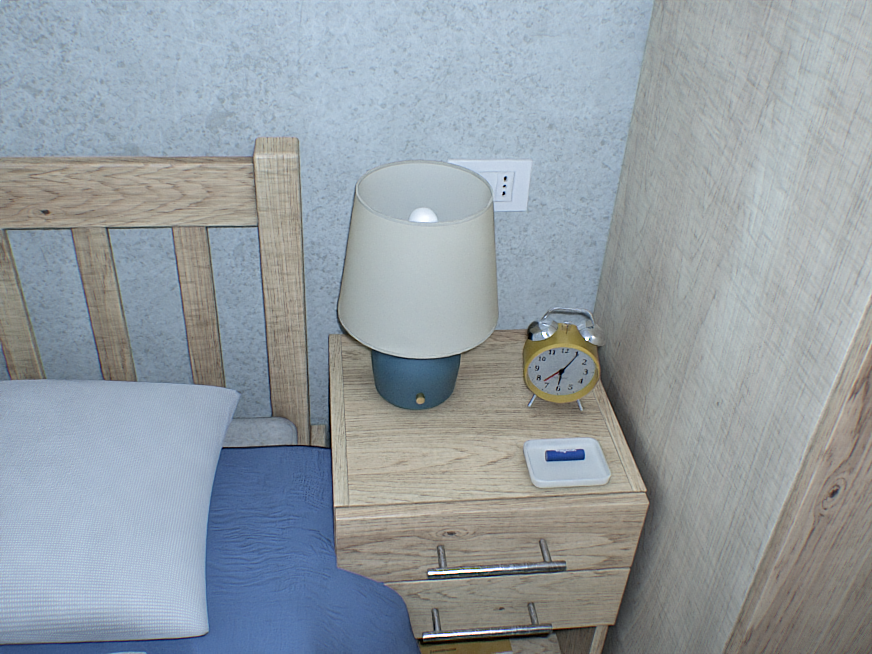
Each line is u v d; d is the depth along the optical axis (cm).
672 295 103.0
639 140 112.4
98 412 105.5
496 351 128.7
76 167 105.5
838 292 69.8
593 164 120.1
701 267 94.9
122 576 89.7
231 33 104.2
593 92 113.9
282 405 129.4
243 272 123.9
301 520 110.3
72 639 90.1
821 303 72.2
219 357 125.5
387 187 111.6
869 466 74.5
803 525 78.2
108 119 108.6
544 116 115.1
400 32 106.4
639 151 112.5
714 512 93.2
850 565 82.7
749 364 84.7
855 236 67.4
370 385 120.9
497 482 107.1
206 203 110.3
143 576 90.3
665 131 103.9
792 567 81.8
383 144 114.8
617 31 109.5
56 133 108.9
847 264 68.5
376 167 107.9
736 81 85.9
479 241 101.5
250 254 122.3
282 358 124.2
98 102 107.2
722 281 90.0
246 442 121.3
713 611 94.1
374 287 102.8
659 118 105.6
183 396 112.4
